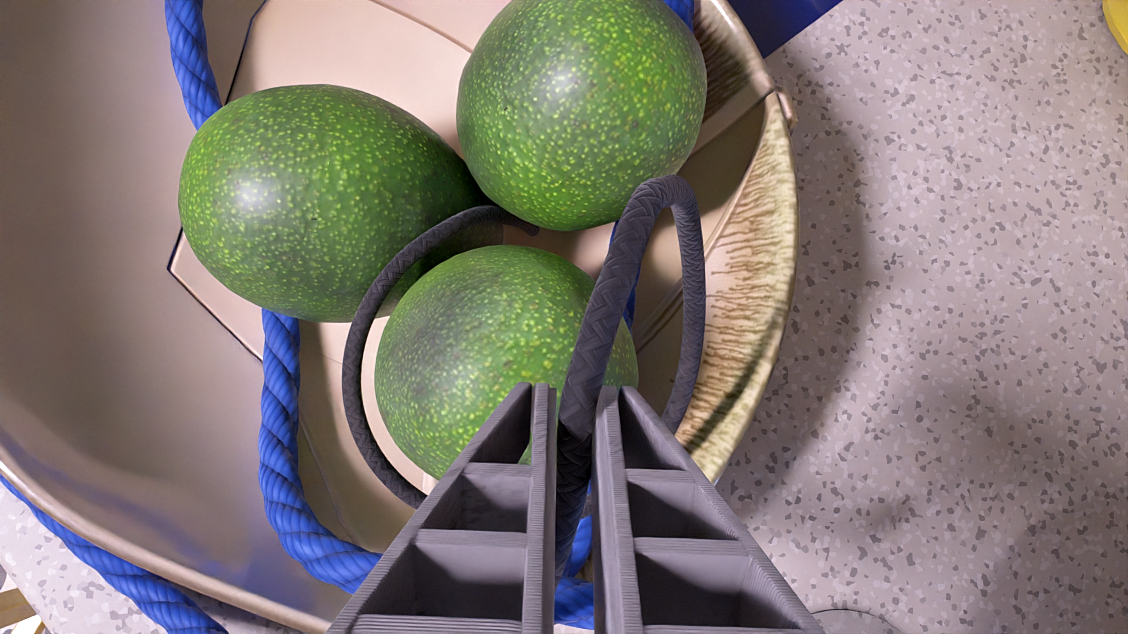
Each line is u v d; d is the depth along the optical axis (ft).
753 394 0.761
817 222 1.037
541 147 0.678
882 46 1.091
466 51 0.974
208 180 0.685
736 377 0.781
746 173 0.841
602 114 0.655
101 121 0.849
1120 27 1.114
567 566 0.699
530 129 0.674
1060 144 1.103
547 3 0.668
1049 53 1.125
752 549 0.291
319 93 0.716
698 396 0.800
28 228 0.787
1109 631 0.998
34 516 0.864
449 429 0.611
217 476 0.795
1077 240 1.082
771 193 0.814
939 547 0.988
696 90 0.685
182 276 0.887
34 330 0.764
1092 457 1.033
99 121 0.847
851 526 0.978
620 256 0.382
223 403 0.853
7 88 0.774
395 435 0.657
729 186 0.874
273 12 0.925
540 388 0.384
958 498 1.001
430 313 0.639
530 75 0.663
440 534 0.291
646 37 0.653
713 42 0.845
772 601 0.276
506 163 0.704
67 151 0.824
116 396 0.792
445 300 0.637
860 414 1.002
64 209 0.818
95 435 0.753
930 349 1.028
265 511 0.766
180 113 0.900
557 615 0.642
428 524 0.300
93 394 0.777
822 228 1.036
